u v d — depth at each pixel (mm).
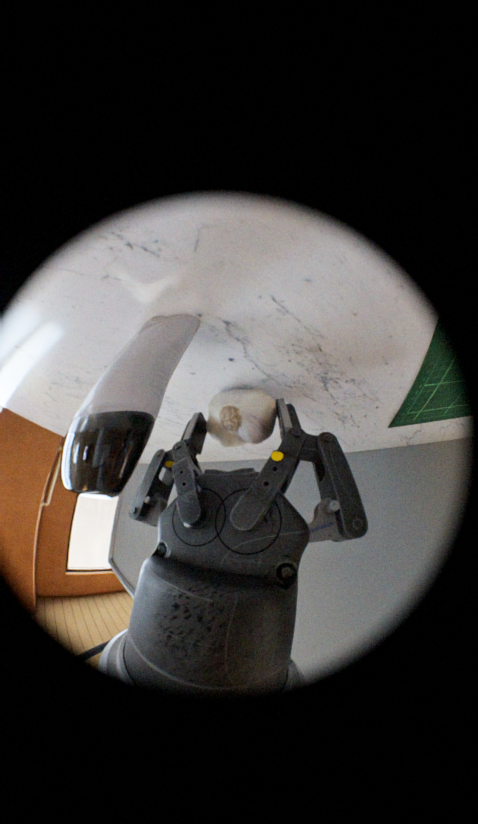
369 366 73
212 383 132
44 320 52
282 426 89
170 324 65
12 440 549
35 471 714
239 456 323
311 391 117
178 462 91
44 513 831
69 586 771
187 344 67
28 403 189
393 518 130
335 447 66
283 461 67
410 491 124
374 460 183
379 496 158
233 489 74
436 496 88
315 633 108
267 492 61
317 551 184
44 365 99
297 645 108
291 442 78
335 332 63
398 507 131
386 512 141
